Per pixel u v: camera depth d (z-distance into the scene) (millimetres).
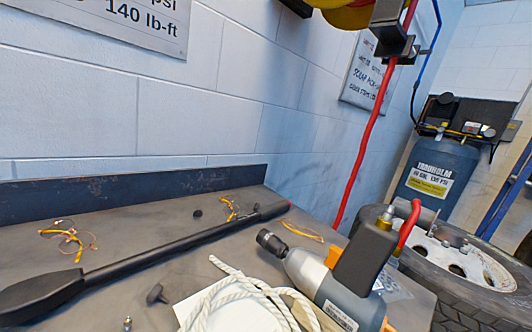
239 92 659
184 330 262
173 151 580
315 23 779
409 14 423
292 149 960
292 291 315
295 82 817
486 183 2060
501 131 1862
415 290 430
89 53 400
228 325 287
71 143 428
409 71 1673
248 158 788
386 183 2520
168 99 524
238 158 754
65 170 437
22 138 380
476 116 1920
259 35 636
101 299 286
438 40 1913
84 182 425
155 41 461
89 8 377
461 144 1756
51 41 363
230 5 547
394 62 448
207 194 641
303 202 1220
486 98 2034
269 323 302
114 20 405
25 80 359
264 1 608
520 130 1887
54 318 254
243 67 637
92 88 420
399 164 2614
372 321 274
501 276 801
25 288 244
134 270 339
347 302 293
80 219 424
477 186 2108
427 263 713
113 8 398
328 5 489
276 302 320
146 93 487
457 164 1757
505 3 1918
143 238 410
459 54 2162
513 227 1943
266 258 429
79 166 450
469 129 1648
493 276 782
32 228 377
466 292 618
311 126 1000
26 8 331
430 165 1863
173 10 463
